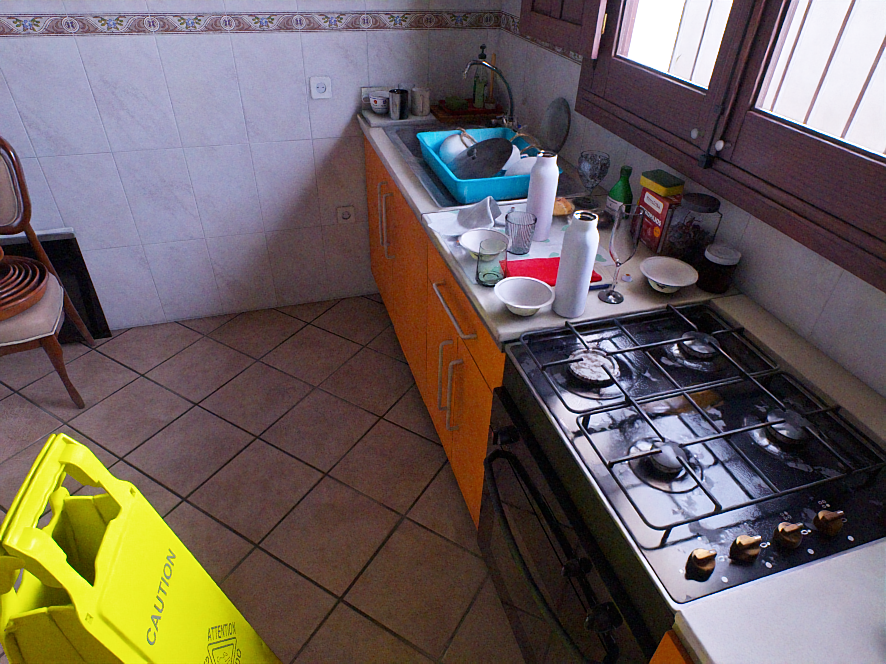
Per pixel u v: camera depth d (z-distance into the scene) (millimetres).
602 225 1571
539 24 1859
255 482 1959
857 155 1004
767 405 1059
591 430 993
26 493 755
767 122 1169
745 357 1174
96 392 2291
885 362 1038
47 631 814
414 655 1521
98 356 2471
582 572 960
